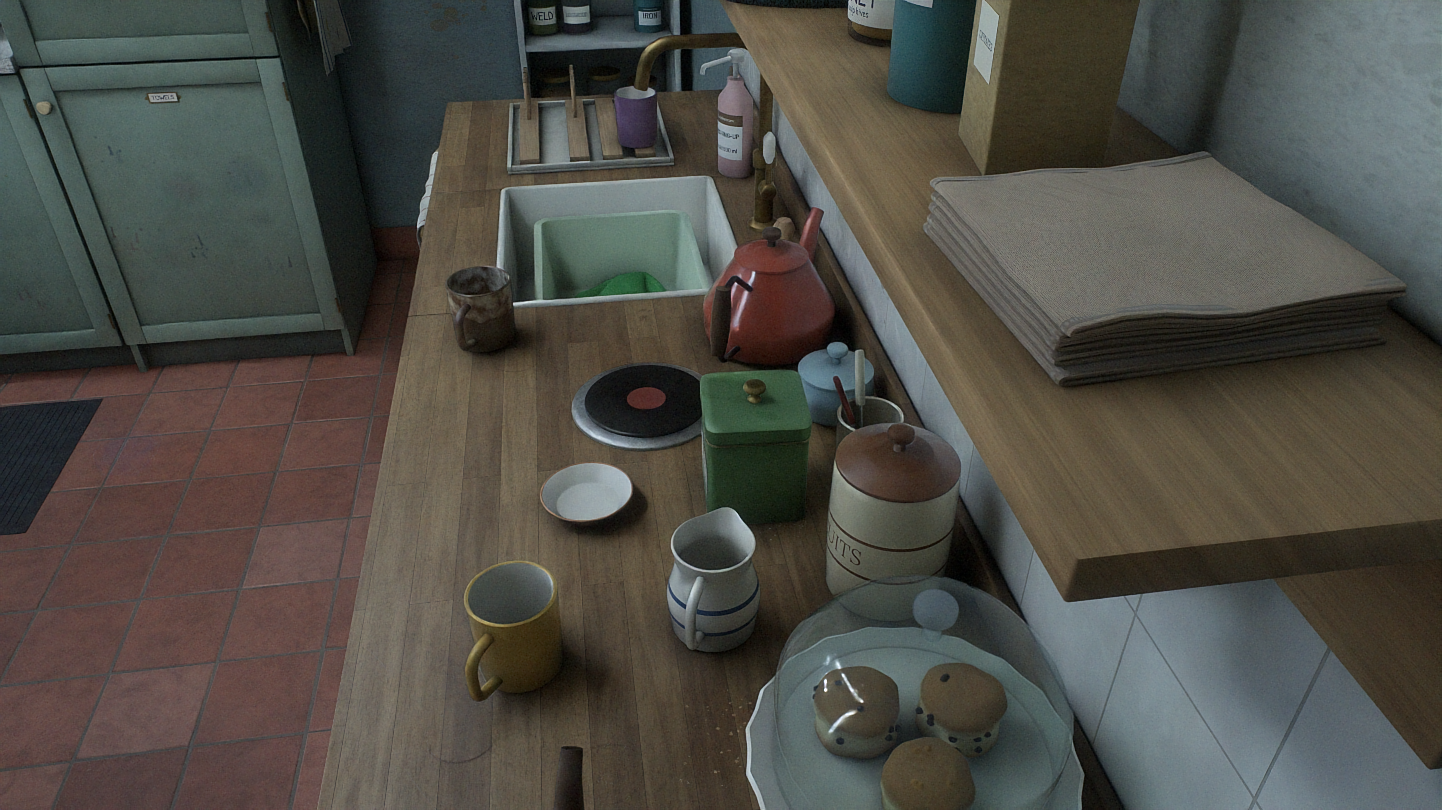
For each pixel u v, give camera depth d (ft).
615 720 2.963
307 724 6.520
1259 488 1.252
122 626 7.175
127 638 7.081
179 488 8.377
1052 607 2.868
